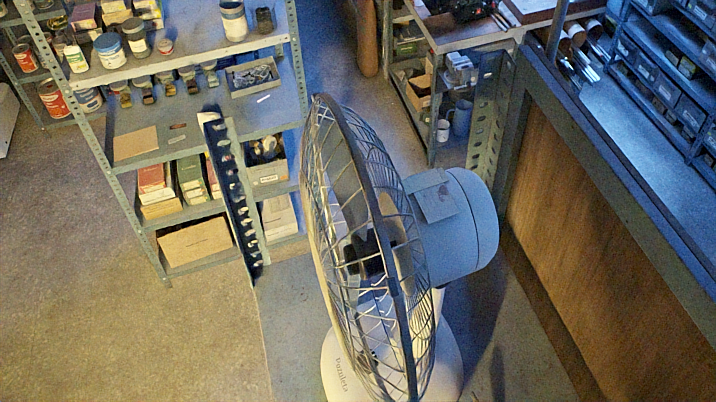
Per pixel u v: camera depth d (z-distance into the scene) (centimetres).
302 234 298.7
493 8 296.8
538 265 88.0
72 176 345.7
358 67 408.9
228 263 300.2
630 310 65.7
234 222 79.8
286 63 270.2
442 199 54.4
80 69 199.1
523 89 76.9
